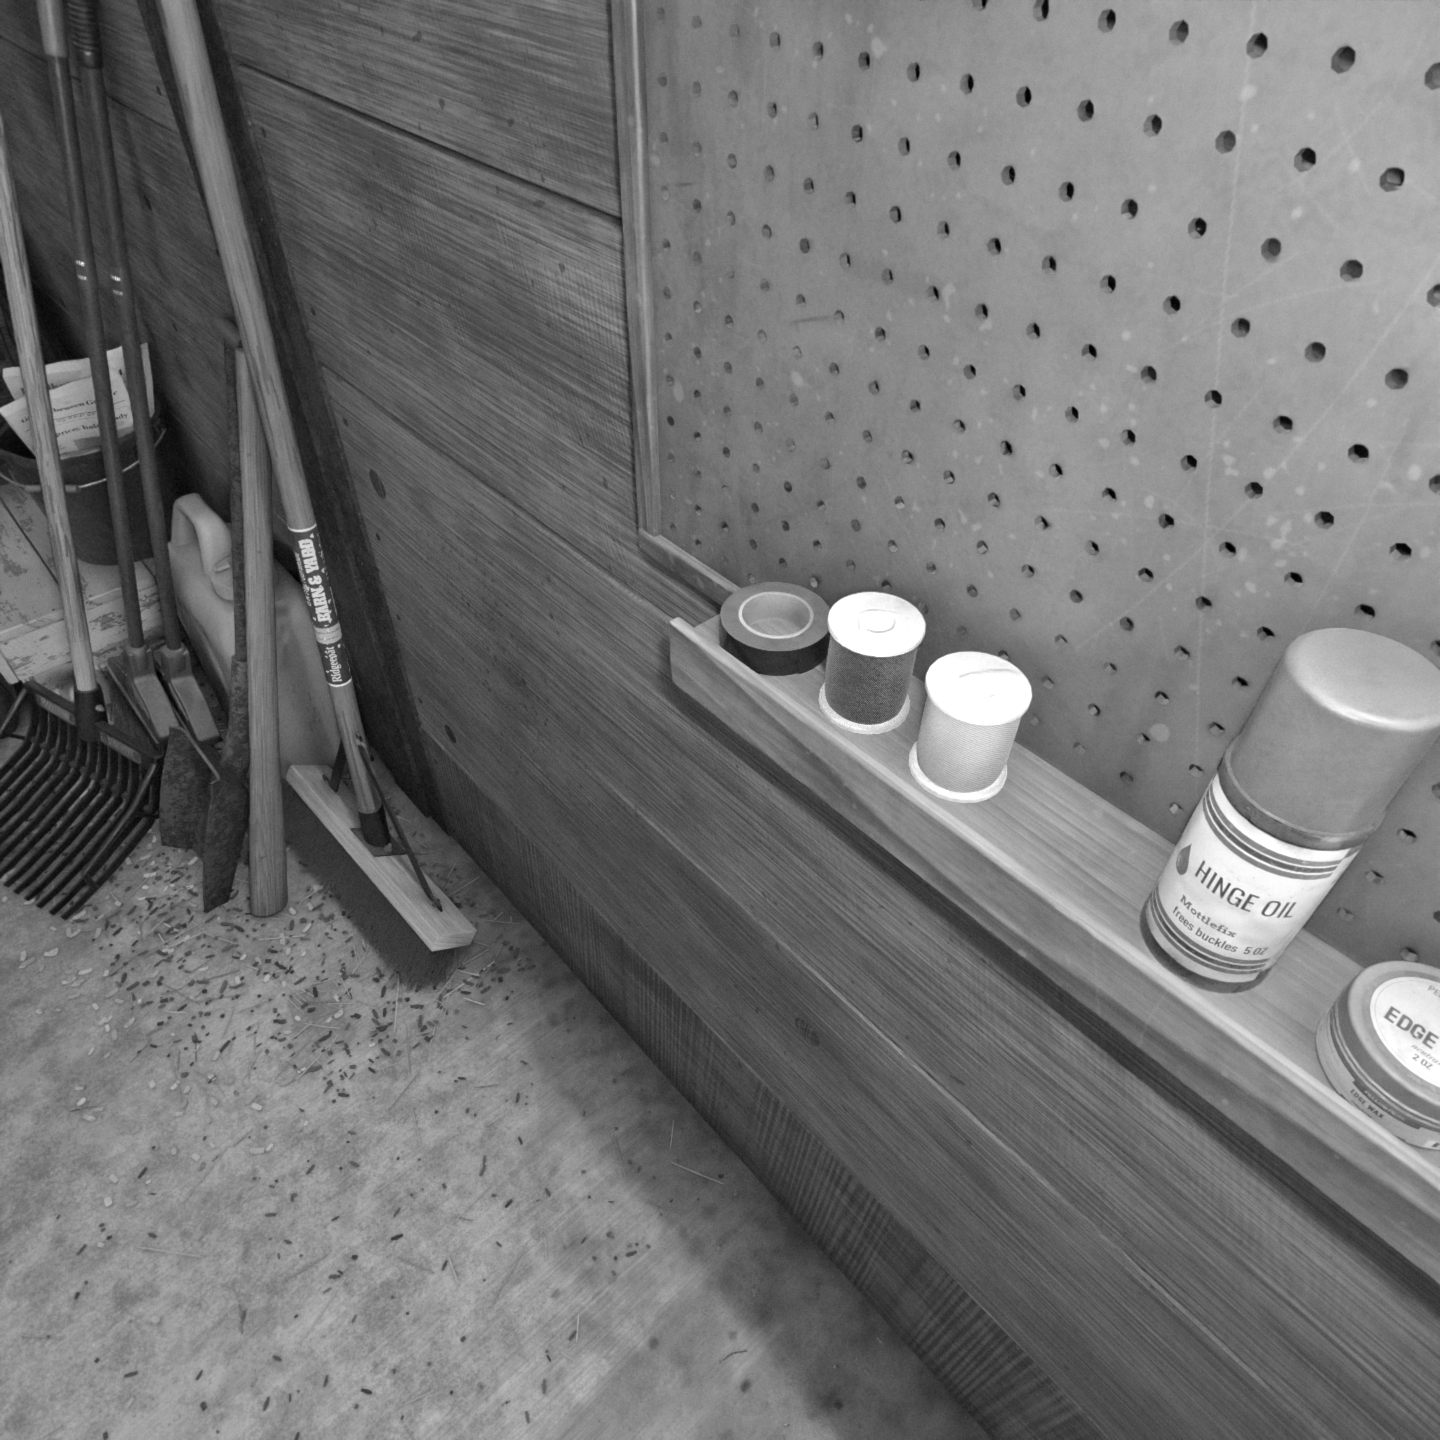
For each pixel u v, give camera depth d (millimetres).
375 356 973
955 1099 793
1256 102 297
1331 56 278
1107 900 429
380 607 1351
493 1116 1334
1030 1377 929
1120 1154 655
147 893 1590
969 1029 724
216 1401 1098
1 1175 1270
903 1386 1117
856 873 741
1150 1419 791
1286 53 286
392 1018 1437
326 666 1293
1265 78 292
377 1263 1201
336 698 1329
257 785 1430
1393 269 291
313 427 1201
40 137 1588
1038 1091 693
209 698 1922
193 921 1553
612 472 739
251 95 911
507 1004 1456
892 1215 997
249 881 1607
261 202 1000
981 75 356
